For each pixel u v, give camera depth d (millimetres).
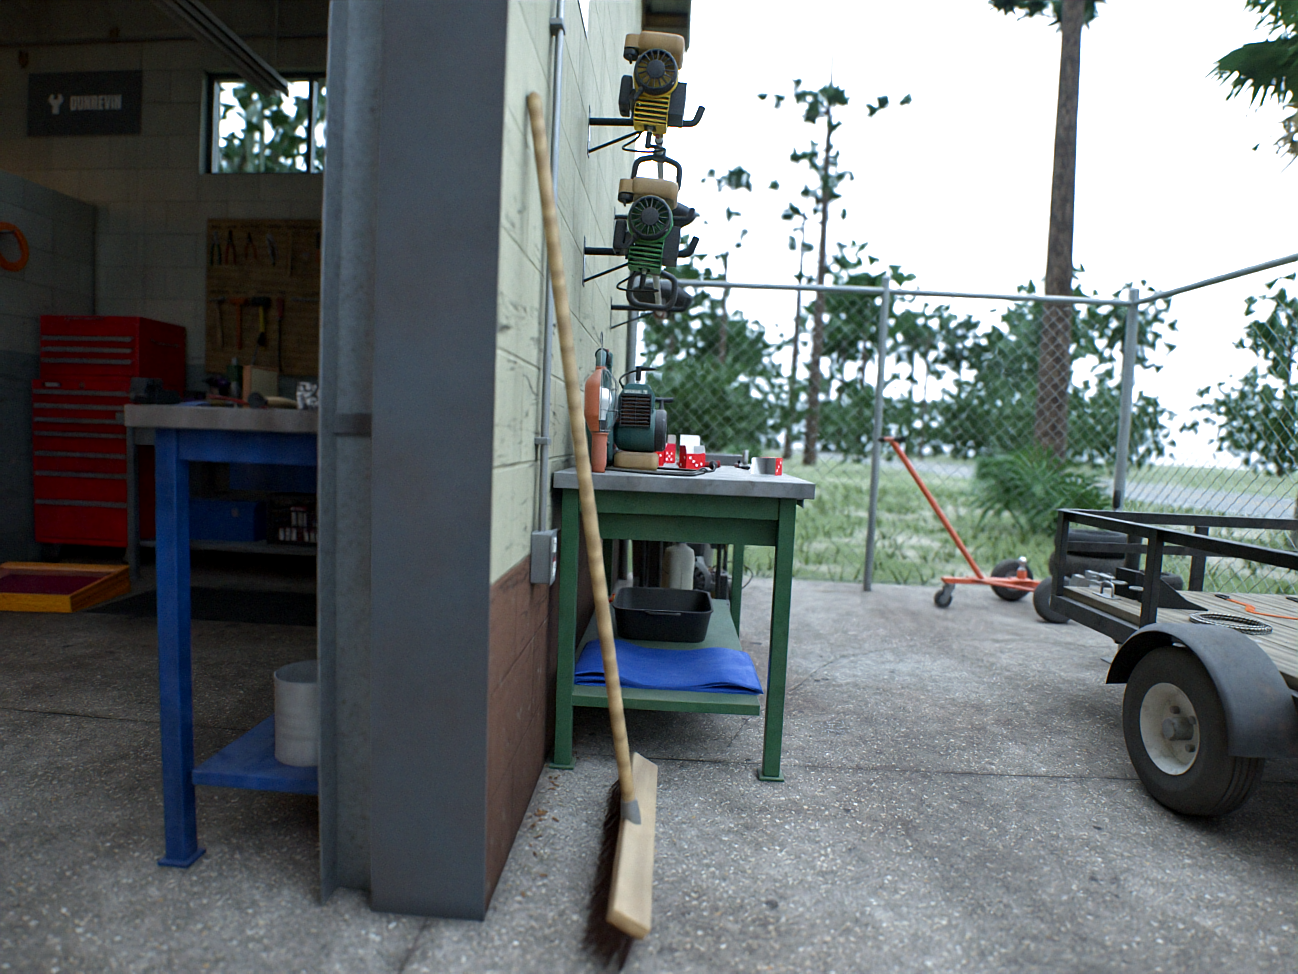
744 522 1895
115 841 1452
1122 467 4293
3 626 2874
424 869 1282
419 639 1250
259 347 4446
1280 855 1555
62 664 2478
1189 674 1705
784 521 1838
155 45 4350
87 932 1180
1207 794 1622
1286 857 1546
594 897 1283
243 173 4462
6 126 4429
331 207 1227
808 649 3114
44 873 1327
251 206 4400
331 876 1331
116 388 3997
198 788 1695
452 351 1210
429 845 1278
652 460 2048
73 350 4016
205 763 1408
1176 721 1761
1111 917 1341
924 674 2821
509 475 1362
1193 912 1354
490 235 1193
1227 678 1580
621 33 3149
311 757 1424
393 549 1240
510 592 1416
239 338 4417
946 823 1689
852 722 2305
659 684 1977
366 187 1258
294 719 1415
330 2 1176
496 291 1199
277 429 1287
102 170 4424
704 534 1902
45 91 4396
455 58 1173
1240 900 1391
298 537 4059
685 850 1545
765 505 1846
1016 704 2512
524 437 1485
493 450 1223
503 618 1363
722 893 1398
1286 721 1527
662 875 1451
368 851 1351
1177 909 1364
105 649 2669
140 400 3706
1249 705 1543
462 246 1196
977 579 3983
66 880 1313
